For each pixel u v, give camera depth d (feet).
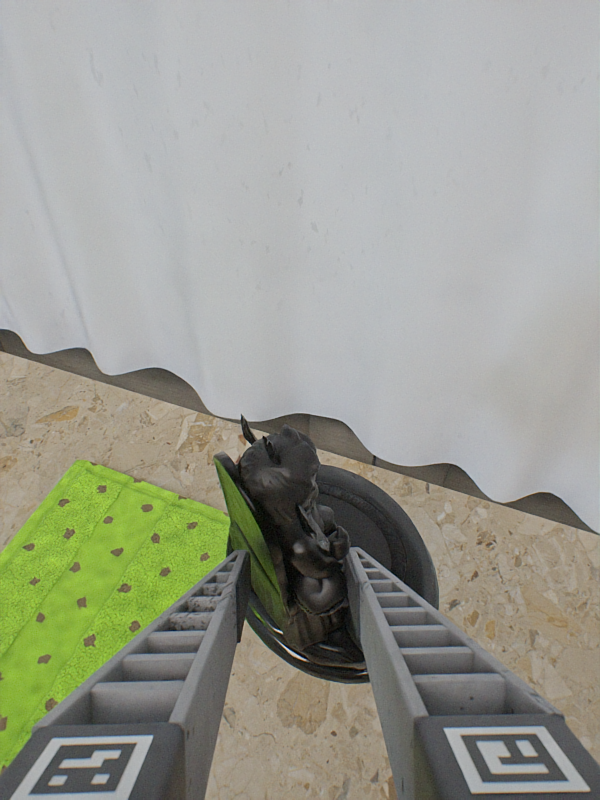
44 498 1.557
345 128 1.113
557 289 1.123
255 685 1.273
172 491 1.574
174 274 1.482
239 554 0.683
